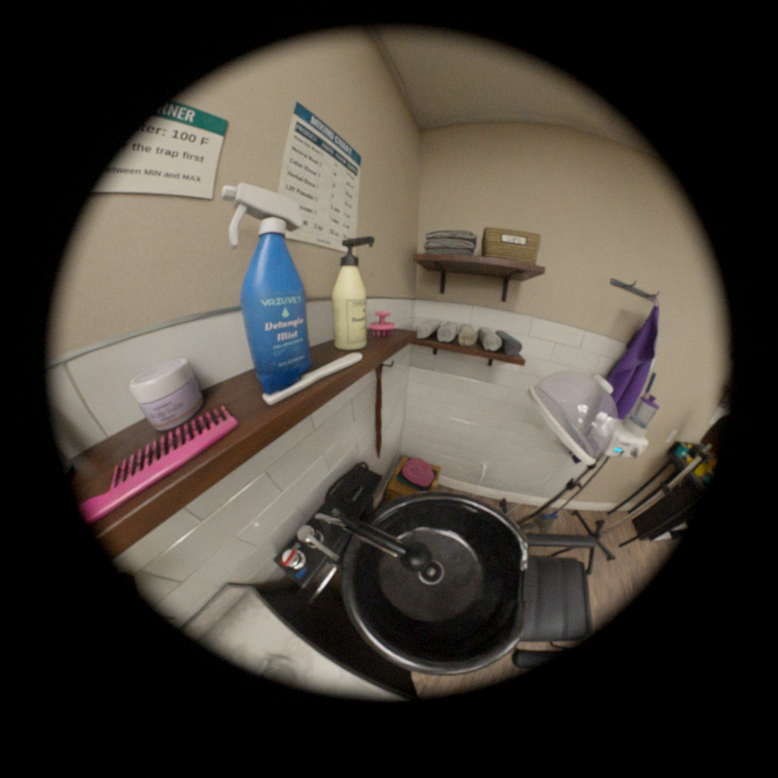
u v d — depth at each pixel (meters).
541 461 0.757
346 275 0.244
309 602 0.206
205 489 0.059
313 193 0.193
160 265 0.065
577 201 0.274
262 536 0.203
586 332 0.470
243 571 0.130
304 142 0.122
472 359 0.796
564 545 0.263
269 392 0.133
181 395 0.084
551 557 0.302
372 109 0.162
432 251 0.538
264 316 0.137
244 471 0.193
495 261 0.414
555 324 0.544
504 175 0.383
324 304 0.312
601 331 0.424
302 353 0.189
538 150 0.236
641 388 0.275
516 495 0.920
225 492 0.154
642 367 0.269
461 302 0.725
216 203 0.087
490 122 0.246
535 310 0.574
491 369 0.765
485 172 0.413
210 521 0.116
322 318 0.317
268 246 0.123
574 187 0.248
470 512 0.401
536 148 0.235
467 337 0.589
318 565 0.212
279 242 0.130
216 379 0.155
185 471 0.051
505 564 0.229
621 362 0.354
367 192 0.307
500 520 0.319
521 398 0.730
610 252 0.283
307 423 0.331
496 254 0.425
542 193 0.344
